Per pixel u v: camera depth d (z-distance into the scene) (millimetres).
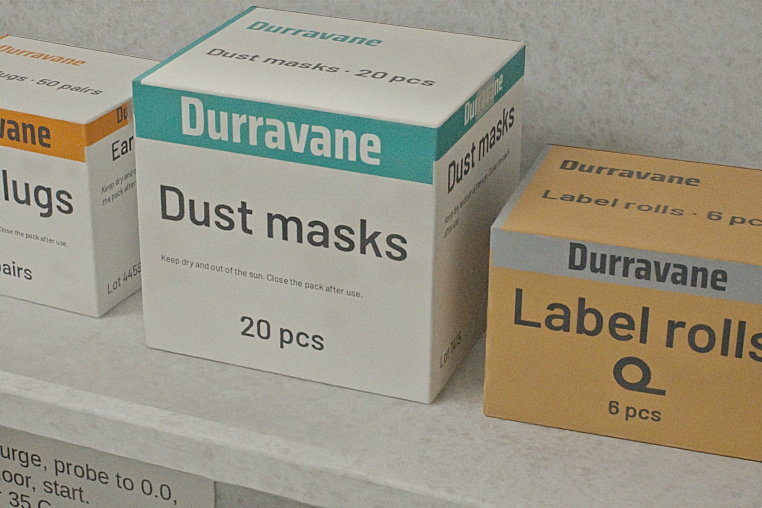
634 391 722
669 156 860
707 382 710
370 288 744
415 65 769
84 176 798
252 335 777
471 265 780
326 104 722
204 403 756
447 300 754
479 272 794
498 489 698
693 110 846
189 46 789
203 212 761
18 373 779
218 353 788
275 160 737
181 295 783
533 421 742
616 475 708
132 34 960
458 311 773
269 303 767
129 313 834
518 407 742
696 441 723
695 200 738
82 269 820
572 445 729
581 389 729
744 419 712
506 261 716
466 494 694
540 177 759
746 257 686
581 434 737
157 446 744
